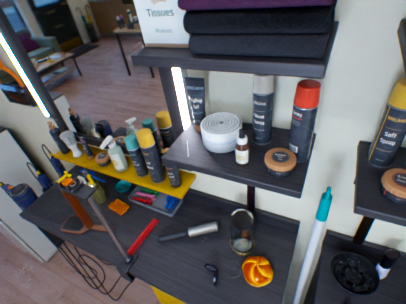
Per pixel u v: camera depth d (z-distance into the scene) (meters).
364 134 0.630
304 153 0.591
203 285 0.867
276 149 0.598
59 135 1.224
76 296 1.733
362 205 0.499
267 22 0.373
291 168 0.559
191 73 0.751
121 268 0.947
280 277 0.853
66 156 1.267
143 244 1.019
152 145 0.923
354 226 0.836
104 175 1.369
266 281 0.822
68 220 1.135
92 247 1.040
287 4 0.336
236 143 0.611
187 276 0.898
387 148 0.530
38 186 1.772
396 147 0.526
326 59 0.379
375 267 0.789
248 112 0.746
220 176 0.631
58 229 1.134
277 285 0.836
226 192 1.037
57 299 1.736
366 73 0.546
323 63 0.369
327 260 0.874
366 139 0.636
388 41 0.495
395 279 0.802
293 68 0.388
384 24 0.481
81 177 1.381
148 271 0.931
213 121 0.682
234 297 0.826
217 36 0.428
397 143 0.519
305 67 0.379
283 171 0.559
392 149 0.529
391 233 0.785
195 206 1.127
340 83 0.582
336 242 0.895
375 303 0.761
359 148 0.620
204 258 0.940
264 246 0.943
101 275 1.822
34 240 1.826
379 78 0.541
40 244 1.875
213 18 0.405
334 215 0.846
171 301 0.940
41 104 1.206
